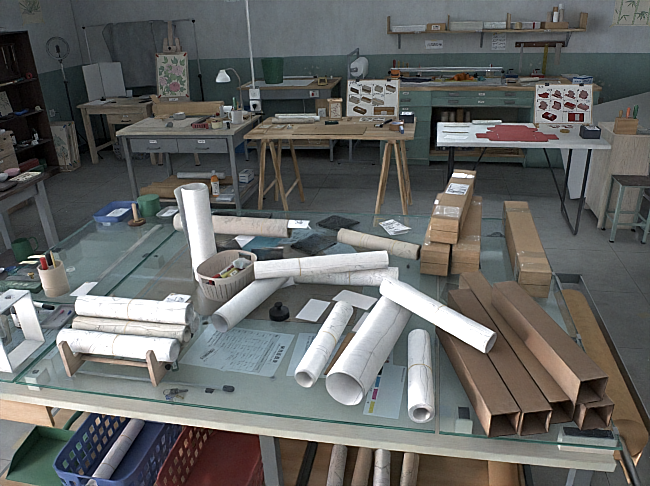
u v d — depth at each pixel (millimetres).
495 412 1136
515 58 5839
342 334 1547
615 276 3399
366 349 1312
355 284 1775
